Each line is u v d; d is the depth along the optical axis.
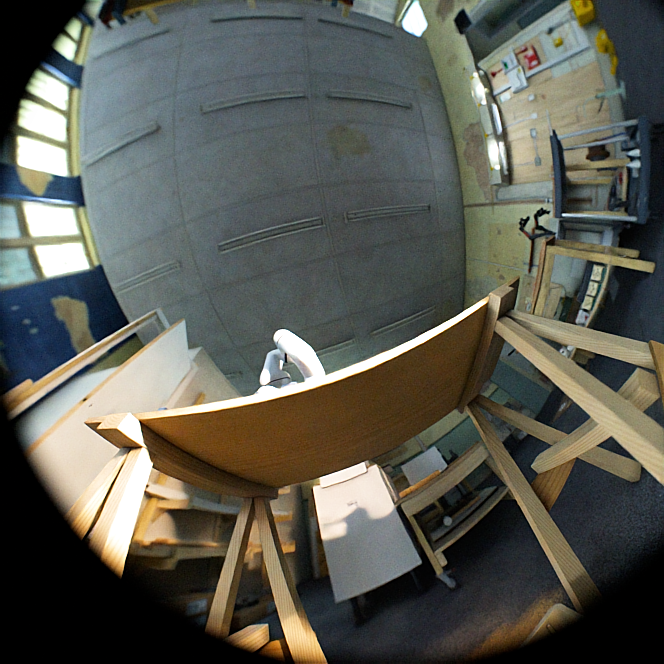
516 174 2.078
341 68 1.623
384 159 2.501
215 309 1.870
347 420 0.275
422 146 2.721
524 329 0.295
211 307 1.825
